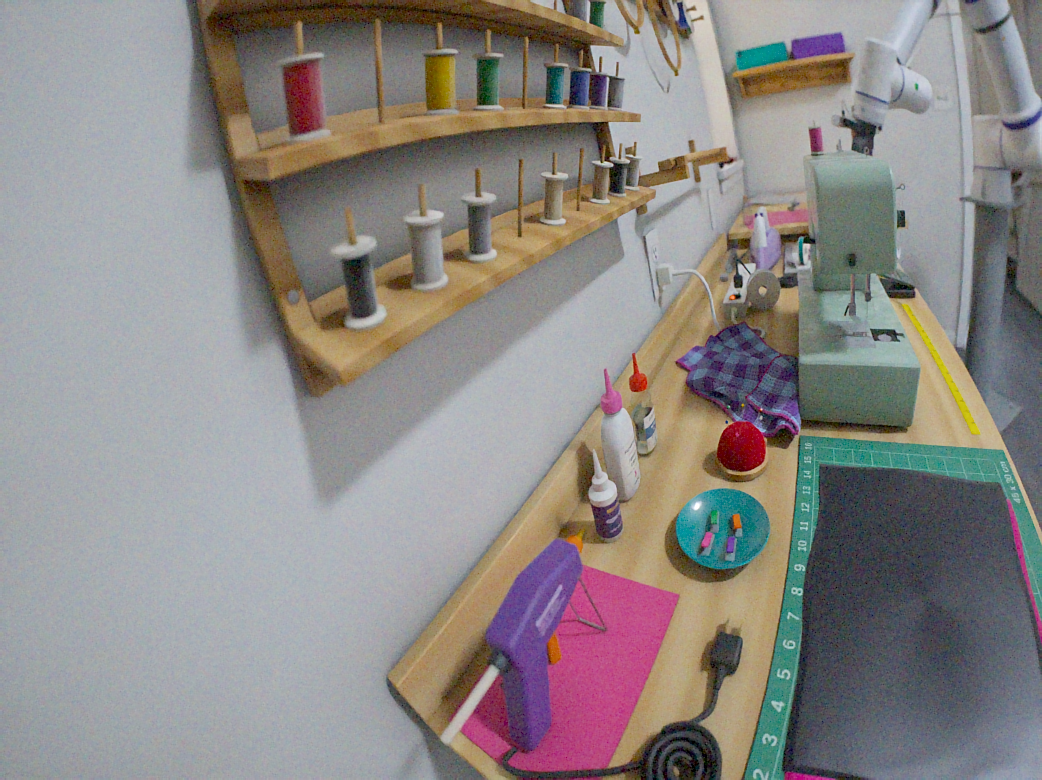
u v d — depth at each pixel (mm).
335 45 233
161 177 154
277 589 227
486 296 386
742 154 1873
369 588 289
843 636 240
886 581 253
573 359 518
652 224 743
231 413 205
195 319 183
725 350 680
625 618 344
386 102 278
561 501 469
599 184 445
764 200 1755
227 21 152
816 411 447
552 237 351
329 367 201
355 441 280
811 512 353
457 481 365
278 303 217
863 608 248
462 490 370
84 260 122
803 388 448
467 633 349
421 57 299
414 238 244
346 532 273
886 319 437
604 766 240
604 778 234
